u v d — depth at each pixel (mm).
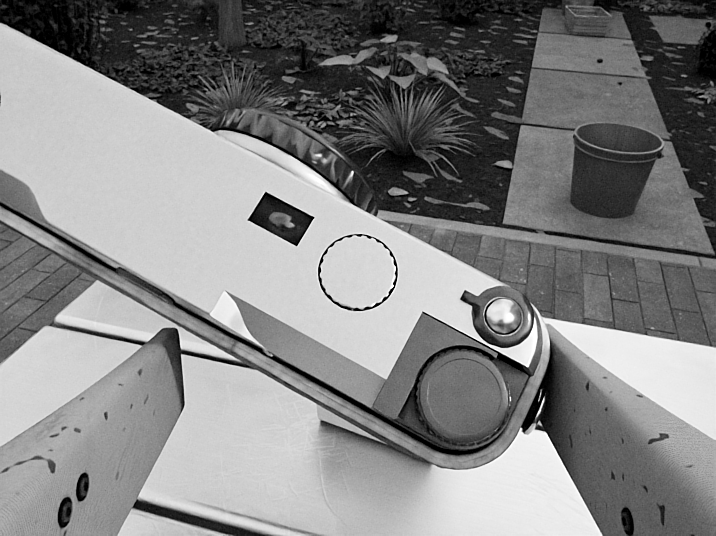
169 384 122
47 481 74
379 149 2367
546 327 127
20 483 71
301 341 107
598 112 2767
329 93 2941
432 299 108
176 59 3396
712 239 1829
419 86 3061
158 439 115
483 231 1837
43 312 1464
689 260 1721
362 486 216
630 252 1751
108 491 91
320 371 108
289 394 254
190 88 2960
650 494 78
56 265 1636
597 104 2863
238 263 110
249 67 3218
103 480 90
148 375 110
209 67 3192
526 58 3567
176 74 3101
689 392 259
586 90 3046
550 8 4877
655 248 1776
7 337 1386
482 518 207
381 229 112
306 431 237
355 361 105
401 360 105
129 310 299
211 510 208
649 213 1949
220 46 3669
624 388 96
